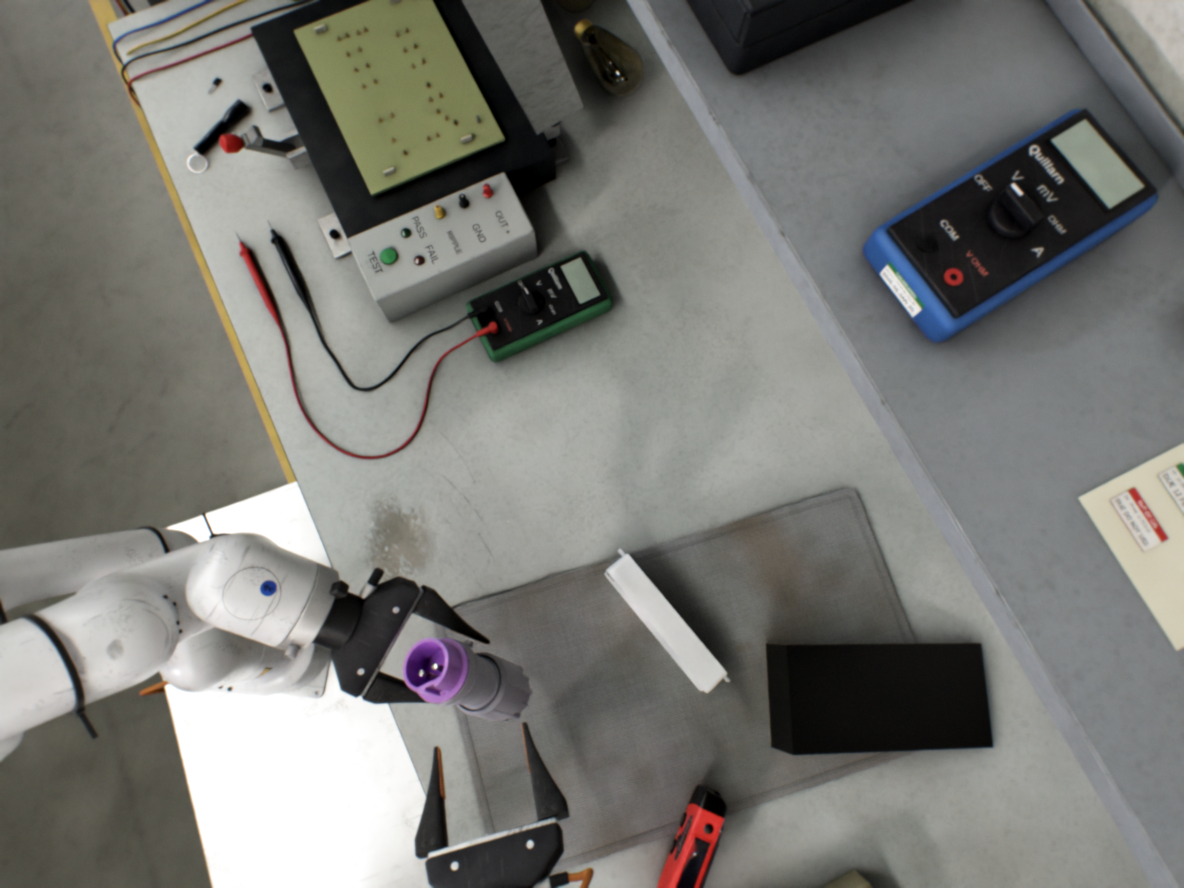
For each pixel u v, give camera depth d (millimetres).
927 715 855
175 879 1650
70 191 2014
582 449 949
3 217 1996
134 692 1735
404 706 879
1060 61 545
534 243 966
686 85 548
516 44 780
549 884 614
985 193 481
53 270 1964
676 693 881
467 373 970
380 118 972
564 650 890
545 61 823
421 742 871
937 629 904
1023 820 858
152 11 1086
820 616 902
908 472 495
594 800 854
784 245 516
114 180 2023
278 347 976
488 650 890
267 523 1070
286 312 986
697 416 960
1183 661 453
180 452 1860
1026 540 468
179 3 1090
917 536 929
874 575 913
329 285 995
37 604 1777
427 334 981
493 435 952
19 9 2138
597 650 891
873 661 856
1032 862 849
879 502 938
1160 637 456
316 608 642
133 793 1688
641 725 873
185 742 1004
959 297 465
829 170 524
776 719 856
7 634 559
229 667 788
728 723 874
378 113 974
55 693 559
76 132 2054
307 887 967
